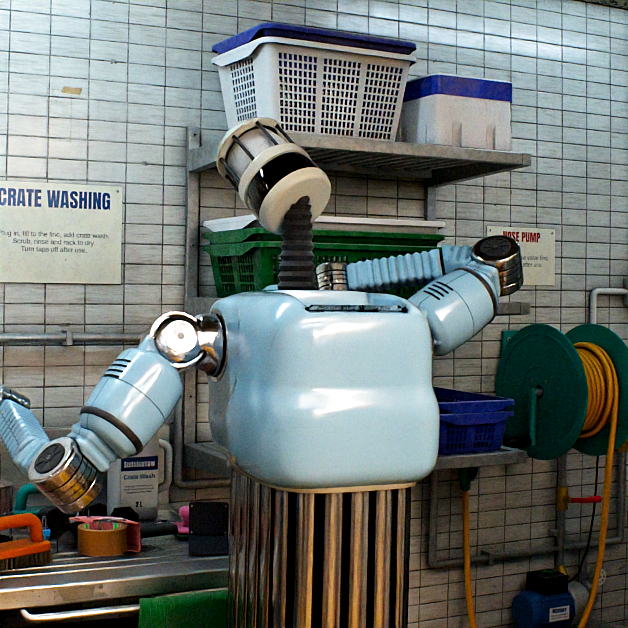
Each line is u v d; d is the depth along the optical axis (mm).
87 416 1660
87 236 2573
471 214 3038
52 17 2543
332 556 1567
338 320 1569
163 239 2658
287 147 1818
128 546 2177
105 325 2597
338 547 1570
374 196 2906
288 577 1606
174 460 2636
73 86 2565
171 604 1935
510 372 2995
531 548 3093
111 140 2603
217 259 2595
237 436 1645
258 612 1642
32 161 2524
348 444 1546
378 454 1562
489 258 1978
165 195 2660
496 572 3077
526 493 3121
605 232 3245
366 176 2896
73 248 2560
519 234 3102
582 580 3166
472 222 3039
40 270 2527
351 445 1547
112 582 1952
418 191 2964
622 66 3278
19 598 1882
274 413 1547
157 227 2652
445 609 3004
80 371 2572
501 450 2642
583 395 2724
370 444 1557
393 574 1619
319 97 2438
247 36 2423
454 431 2545
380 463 1564
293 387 1548
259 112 2437
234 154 1868
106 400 1655
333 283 2088
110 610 1897
